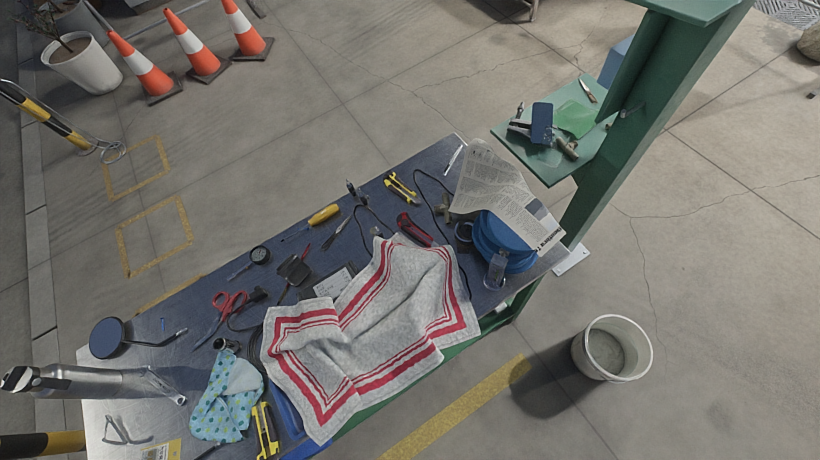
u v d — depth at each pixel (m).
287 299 0.982
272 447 0.803
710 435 1.421
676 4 0.647
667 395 1.501
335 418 0.797
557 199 1.993
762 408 1.443
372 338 0.853
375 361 0.846
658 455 1.410
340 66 2.743
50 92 3.012
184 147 2.521
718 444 1.405
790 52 2.302
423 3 3.006
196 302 1.009
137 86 2.914
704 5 0.630
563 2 2.802
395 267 0.912
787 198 1.845
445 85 2.517
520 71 2.498
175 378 0.915
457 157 1.144
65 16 2.919
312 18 3.086
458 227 0.979
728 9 0.614
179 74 2.926
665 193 1.936
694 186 1.936
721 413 1.451
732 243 1.768
